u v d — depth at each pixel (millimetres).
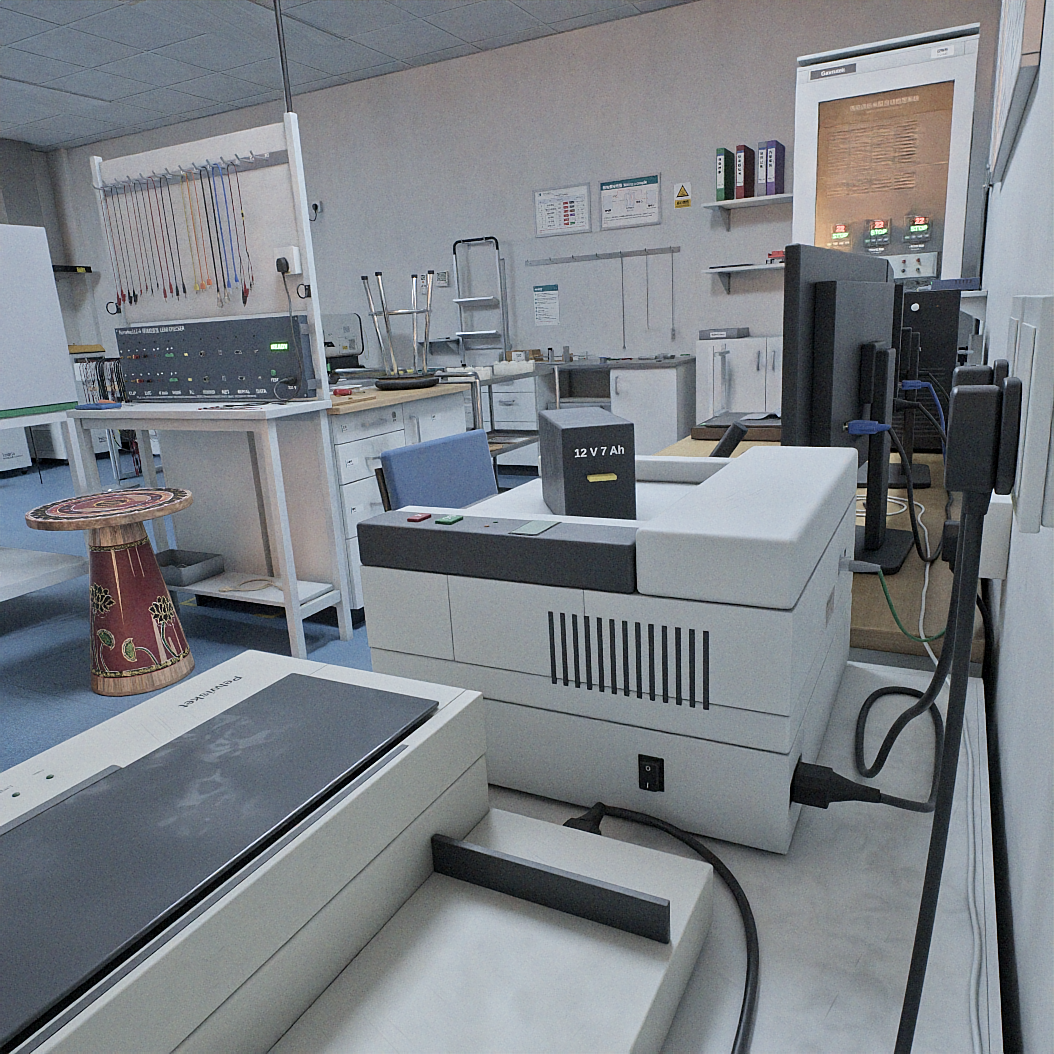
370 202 6557
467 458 2174
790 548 519
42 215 7788
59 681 2765
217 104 6752
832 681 759
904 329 1551
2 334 3017
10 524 5308
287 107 2542
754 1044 436
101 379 5192
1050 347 285
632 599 580
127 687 2614
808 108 3018
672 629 571
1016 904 542
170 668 2682
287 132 2558
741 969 486
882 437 1102
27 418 3135
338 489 2925
